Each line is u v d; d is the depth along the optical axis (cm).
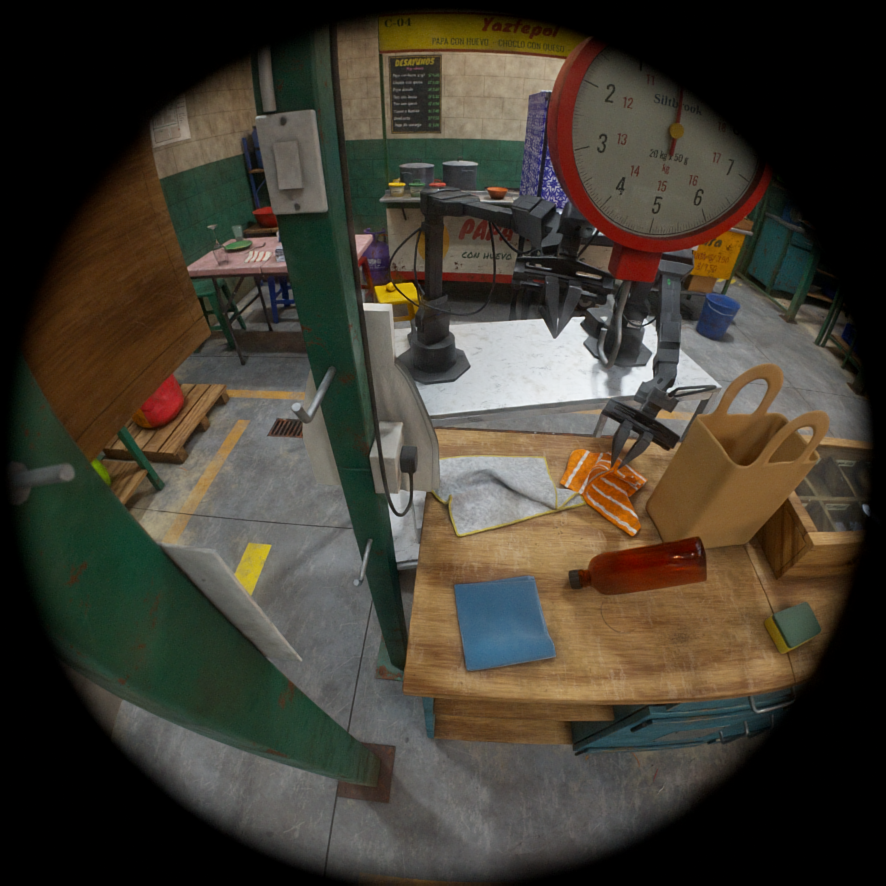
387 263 345.6
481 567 67.1
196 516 173.3
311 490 185.6
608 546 70.0
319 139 30.1
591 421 224.2
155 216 27.8
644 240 33.9
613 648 56.7
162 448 192.1
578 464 82.8
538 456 87.0
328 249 36.9
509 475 79.7
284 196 32.8
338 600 146.0
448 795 101.5
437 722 109.0
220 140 286.3
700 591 62.9
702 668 53.6
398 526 153.0
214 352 283.1
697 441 60.1
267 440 211.4
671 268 76.7
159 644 21.5
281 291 324.9
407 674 54.5
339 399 50.0
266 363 270.0
